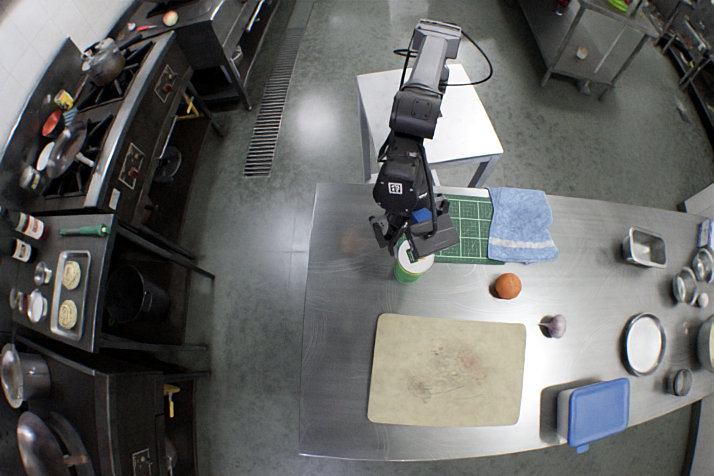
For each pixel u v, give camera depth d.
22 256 0.735
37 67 0.805
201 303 1.658
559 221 0.814
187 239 1.764
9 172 0.772
